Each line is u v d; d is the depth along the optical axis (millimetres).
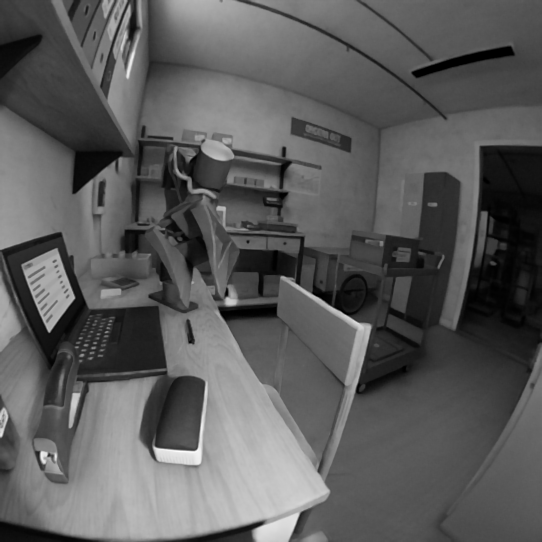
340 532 596
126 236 1821
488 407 1147
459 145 2301
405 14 1087
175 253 353
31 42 123
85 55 246
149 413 307
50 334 327
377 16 1220
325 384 1567
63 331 383
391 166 3416
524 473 292
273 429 315
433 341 2241
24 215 439
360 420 1224
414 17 1079
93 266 885
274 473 242
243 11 1388
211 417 325
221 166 345
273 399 765
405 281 2793
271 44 1858
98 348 410
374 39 1522
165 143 2161
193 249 365
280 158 2642
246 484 224
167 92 2214
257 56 2082
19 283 263
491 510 337
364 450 1007
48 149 518
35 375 291
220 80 2417
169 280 724
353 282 2911
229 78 2451
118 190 1659
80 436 224
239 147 2715
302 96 2879
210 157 330
